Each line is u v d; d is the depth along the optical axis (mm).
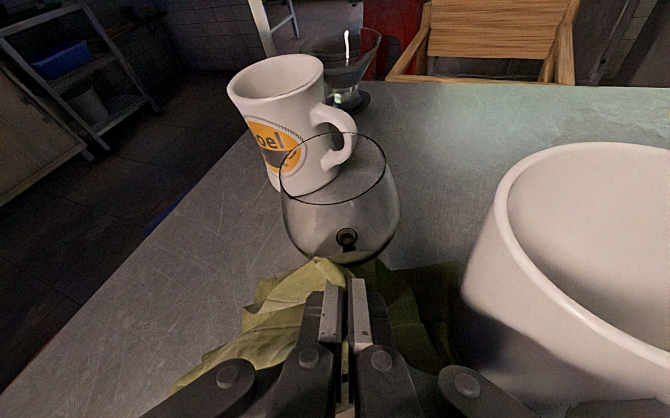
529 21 593
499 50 656
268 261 254
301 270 118
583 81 1435
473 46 675
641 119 293
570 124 306
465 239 236
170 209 716
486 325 115
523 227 144
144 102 2041
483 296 109
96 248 1313
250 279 245
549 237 147
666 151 97
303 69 263
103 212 1485
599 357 72
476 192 267
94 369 215
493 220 95
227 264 260
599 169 111
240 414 59
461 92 384
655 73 1219
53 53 1772
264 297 226
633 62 1292
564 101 334
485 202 257
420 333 126
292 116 227
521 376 113
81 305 1113
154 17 2185
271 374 68
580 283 151
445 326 164
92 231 1399
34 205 1639
